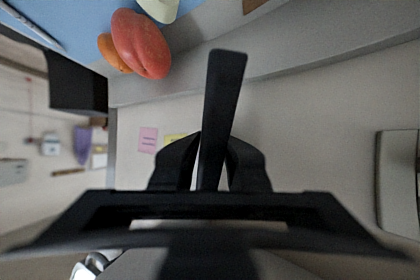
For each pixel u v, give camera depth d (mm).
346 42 133
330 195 64
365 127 137
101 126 2111
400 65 131
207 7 162
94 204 59
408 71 130
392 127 131
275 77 172
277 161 172
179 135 253
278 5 160
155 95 263
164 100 275
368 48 132
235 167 109
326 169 149
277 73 163
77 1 174
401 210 126
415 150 123
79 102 846
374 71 137
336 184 145
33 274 1200
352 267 143
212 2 157
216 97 85
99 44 199
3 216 1660
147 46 162
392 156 127
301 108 160
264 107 180
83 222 53
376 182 133
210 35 197
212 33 194
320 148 151
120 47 162
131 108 331
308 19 147
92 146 2240
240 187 71
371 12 128
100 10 178
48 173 1862
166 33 199
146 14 174
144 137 304
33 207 1799
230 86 81
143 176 304
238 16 170
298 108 162
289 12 155
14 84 1664
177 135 255
